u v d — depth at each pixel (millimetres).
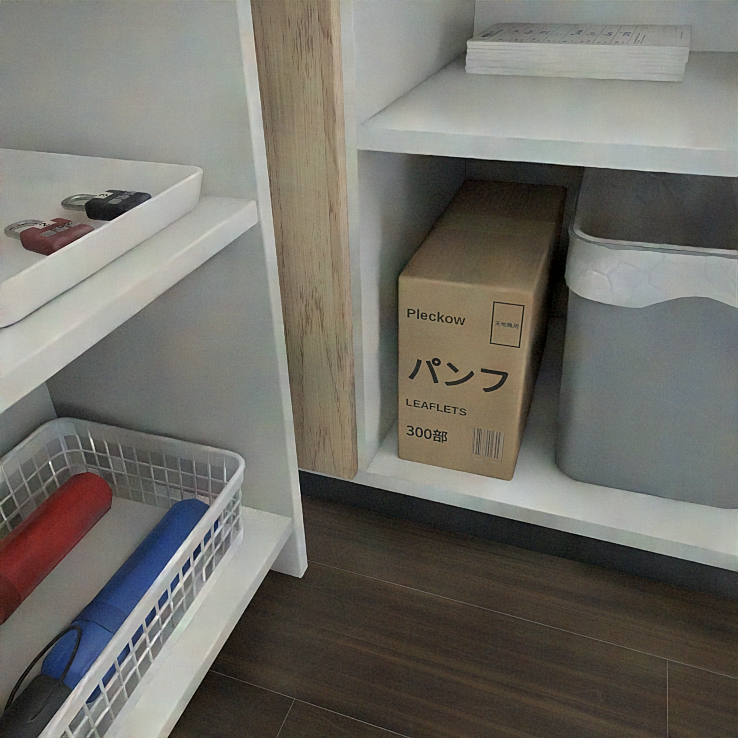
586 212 639
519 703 625
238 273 562
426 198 784
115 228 412
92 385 698
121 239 422
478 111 579
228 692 640
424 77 698
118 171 518
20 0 502
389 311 719
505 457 705
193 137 511
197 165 523
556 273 987
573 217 612
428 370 680
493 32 752
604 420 663
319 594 729
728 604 710
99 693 529
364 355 664
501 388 664
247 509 710
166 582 535
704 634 681
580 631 686
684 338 591
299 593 731
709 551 642
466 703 626
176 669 560
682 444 651
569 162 506
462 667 655
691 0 772
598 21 811
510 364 646
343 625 697
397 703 627
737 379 597
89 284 402
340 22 507
